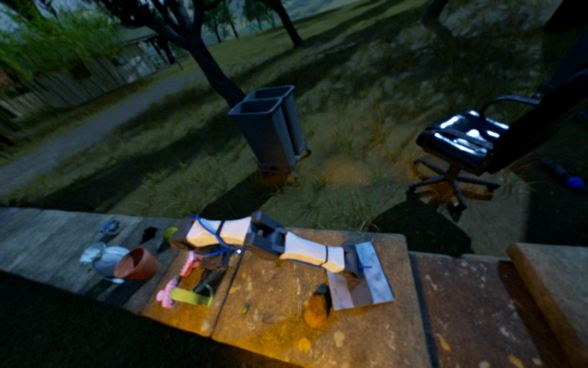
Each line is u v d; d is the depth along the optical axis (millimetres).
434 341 541
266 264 749
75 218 1327
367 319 555
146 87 9724
